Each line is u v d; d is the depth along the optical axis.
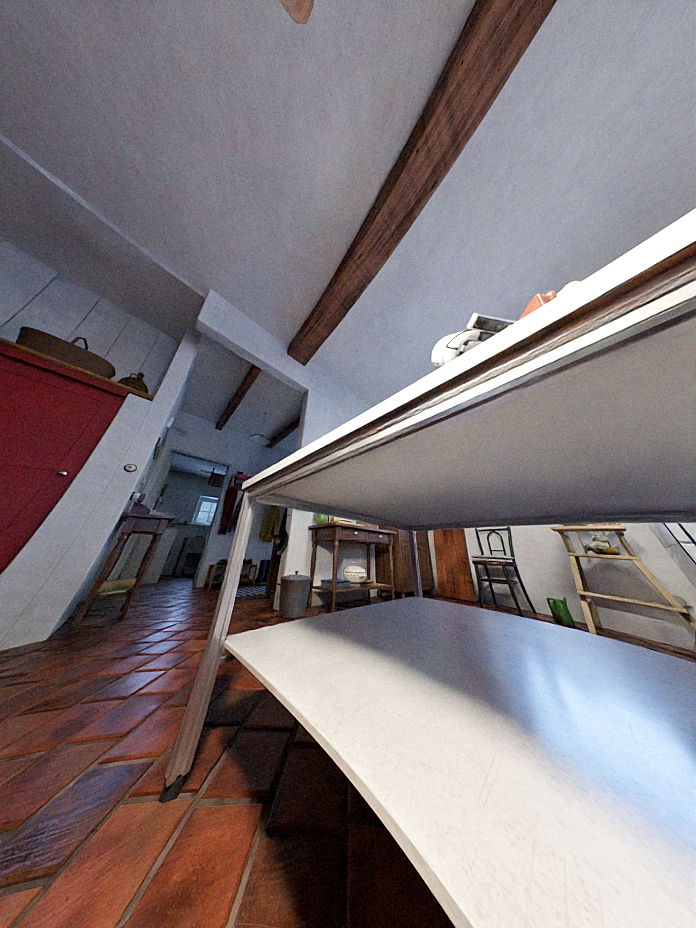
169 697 0.806
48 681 1.000
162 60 1.478
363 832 0.457
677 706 0.517
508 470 0.566
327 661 0.512
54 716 0.799
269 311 2.475
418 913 0.392
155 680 0.918
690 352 0.261
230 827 0.467
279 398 3.281
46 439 1.683
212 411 3.640
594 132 1.687
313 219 1.874
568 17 1.436
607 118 1.660
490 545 2.775
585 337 0.209
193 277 2.229
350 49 1.421
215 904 0.398
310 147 1.623
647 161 1.820
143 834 0.477
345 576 2.151
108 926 0.401
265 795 0.509
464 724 0.355
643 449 0.453
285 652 0.553
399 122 1.565
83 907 0.420
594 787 0.305
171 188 1.797
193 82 1.505
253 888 0.406
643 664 0.696
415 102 1.525
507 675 0.508
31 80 1.593
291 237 1.962
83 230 2.009
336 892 0.401
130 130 1.644
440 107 1.452
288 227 1.913
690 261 0.187
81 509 1.660
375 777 0.272
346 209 1.830
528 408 0.338
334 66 1.448
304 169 1.688
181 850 0.450
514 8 1.325
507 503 0.883
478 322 0.435
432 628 0.778
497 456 0.492
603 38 1.489
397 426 0.341
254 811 0.485
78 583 1.573
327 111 1.535
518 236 2.017
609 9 1.446
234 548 0.699
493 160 1.701
